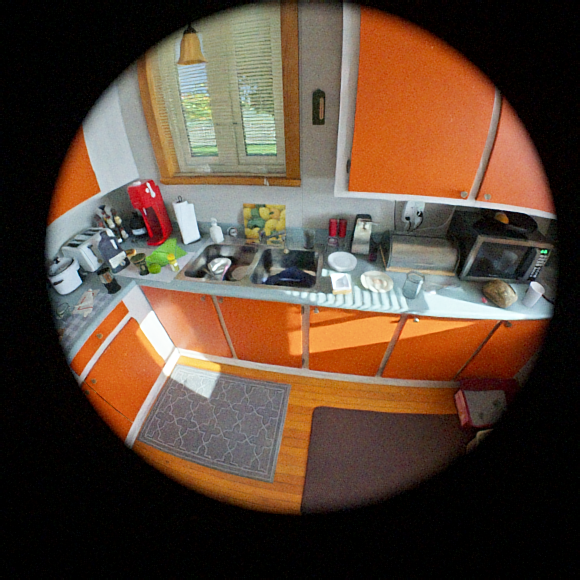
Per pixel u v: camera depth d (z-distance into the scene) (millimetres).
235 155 1430
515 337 1111
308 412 1404
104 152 1173
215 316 1350
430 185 951
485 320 1064
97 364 995
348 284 1118
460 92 727
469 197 967
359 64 739
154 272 1229
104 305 1056
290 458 1183
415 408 1390
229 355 1608
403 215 1353
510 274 1112
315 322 1245
